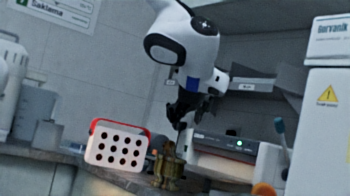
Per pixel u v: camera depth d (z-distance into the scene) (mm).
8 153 1408
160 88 2360
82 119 2192
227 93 1804
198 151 1646
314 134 782
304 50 1631
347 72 759
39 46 2054
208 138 1544
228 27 1867
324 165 752
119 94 2299
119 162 1437
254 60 1832
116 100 2291
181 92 1162
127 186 1216
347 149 724
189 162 1625
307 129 797
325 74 794
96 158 1400
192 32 1022
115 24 2265
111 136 1415
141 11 2345
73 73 2153
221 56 2011
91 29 2189
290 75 1381
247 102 1807
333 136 751
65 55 2126
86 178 1495
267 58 1774
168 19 1090
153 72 2407
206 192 1259
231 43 1976
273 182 1349
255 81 1430
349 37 771
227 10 1640
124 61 2305
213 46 1042
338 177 725
